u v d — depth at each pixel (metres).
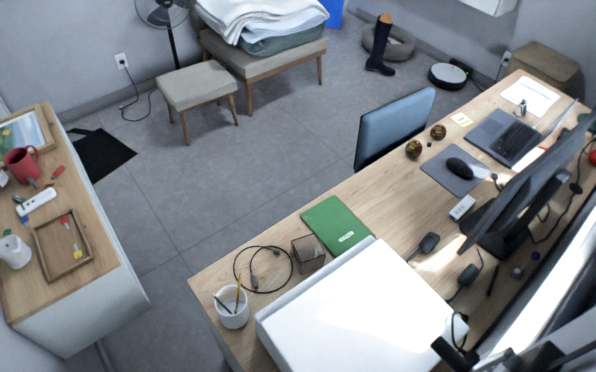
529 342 0.619
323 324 0.772
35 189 1.080
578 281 0.685
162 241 1.927
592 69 2.282
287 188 2.206
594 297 0.643
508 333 0.632
